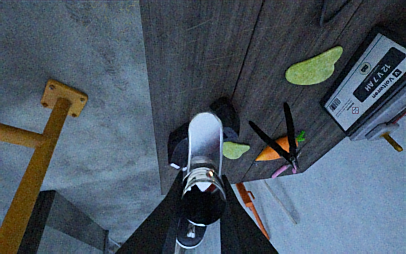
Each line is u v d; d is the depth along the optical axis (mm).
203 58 235
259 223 966
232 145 407
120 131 1542
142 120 1498
